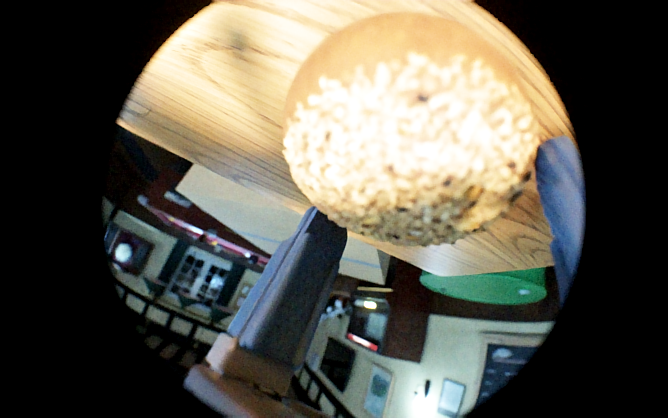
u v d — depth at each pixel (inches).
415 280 85.90
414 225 2.39
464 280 36.27
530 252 6.83
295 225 31.72
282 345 2.88
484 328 61.98
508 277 28.60
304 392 141.40
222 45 3.58
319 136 2.14
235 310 180.75
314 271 3.67
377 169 2.02
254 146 6.30
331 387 118.26
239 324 2.72
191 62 4.07
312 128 2.12
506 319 56.86
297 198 8.65
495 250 7.49
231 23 3.15
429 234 2.63
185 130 6.58
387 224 2.56
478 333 60.04
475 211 2.11
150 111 6.12
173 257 171.28
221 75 4.24
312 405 115.49
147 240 167.16
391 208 2.26
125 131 101.40
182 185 35.39
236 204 31.49
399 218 2.40
